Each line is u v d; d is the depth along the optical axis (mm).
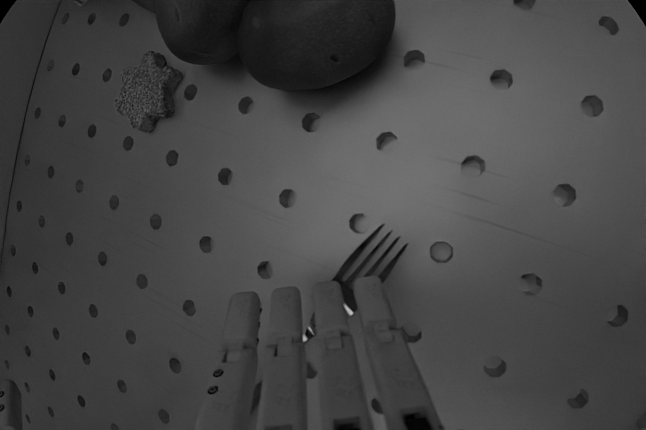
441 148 183
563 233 164
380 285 151
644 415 156
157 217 257
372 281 153
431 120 184
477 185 178
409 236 190
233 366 118
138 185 254
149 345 255
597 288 159
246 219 224
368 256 184
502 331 175
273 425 93
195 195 236
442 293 185
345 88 199
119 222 262
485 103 175
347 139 200
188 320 242
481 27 174
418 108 186
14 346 329
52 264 295
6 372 342
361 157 198
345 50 156
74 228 281
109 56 264
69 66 283
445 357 185
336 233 204
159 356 252
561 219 165
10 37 258
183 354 244
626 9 145
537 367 169
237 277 227
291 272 214
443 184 183
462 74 178
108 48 264
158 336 252
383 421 197
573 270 163
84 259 278
